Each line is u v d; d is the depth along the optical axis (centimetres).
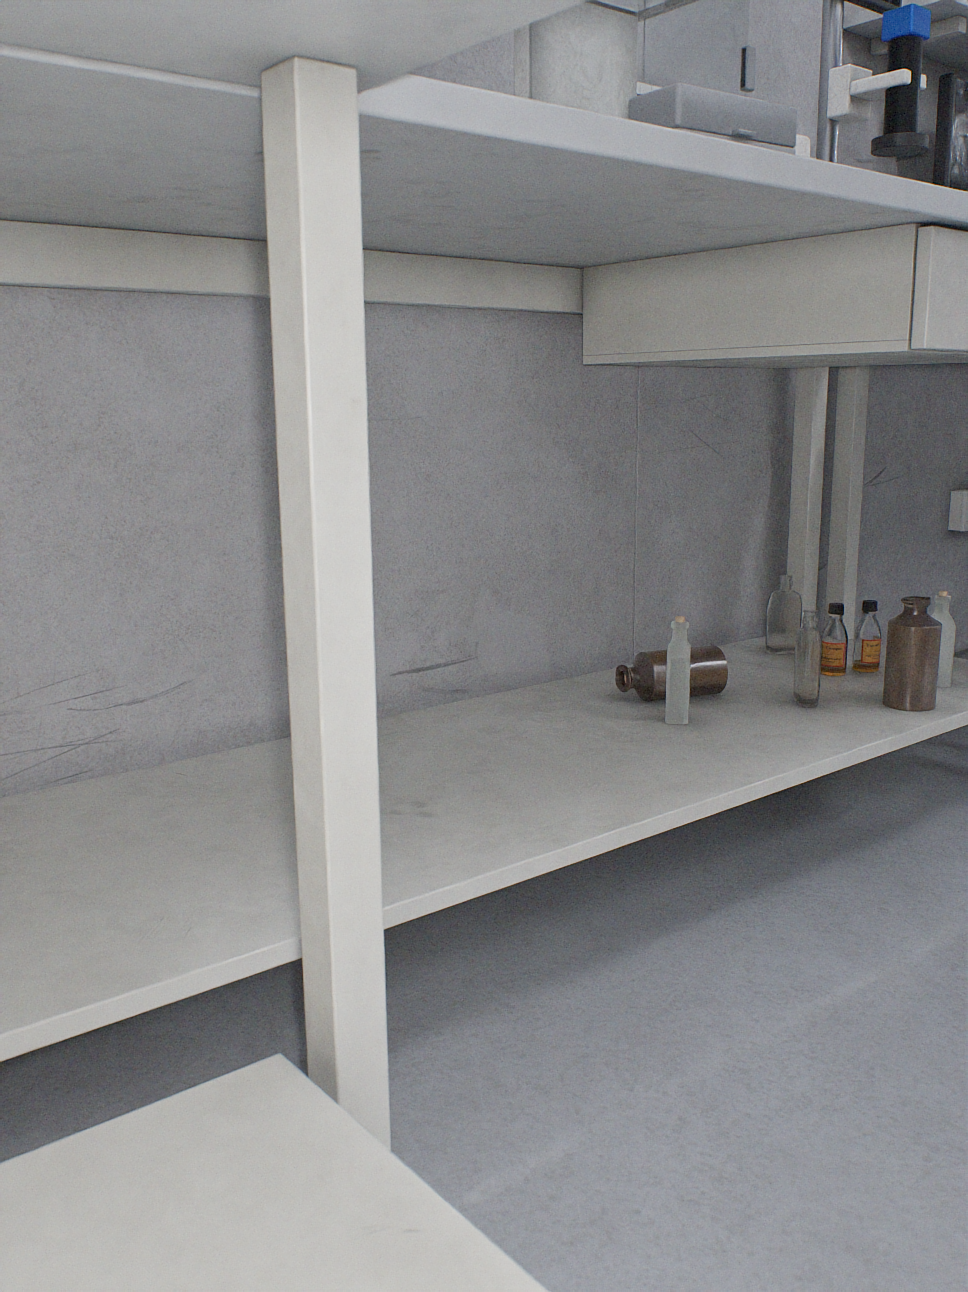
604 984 116.1
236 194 99.4
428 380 153.3
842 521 208.4
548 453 168.9
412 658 159.5
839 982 115.9
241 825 114.4
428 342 152.3
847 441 205.1
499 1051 104.3
